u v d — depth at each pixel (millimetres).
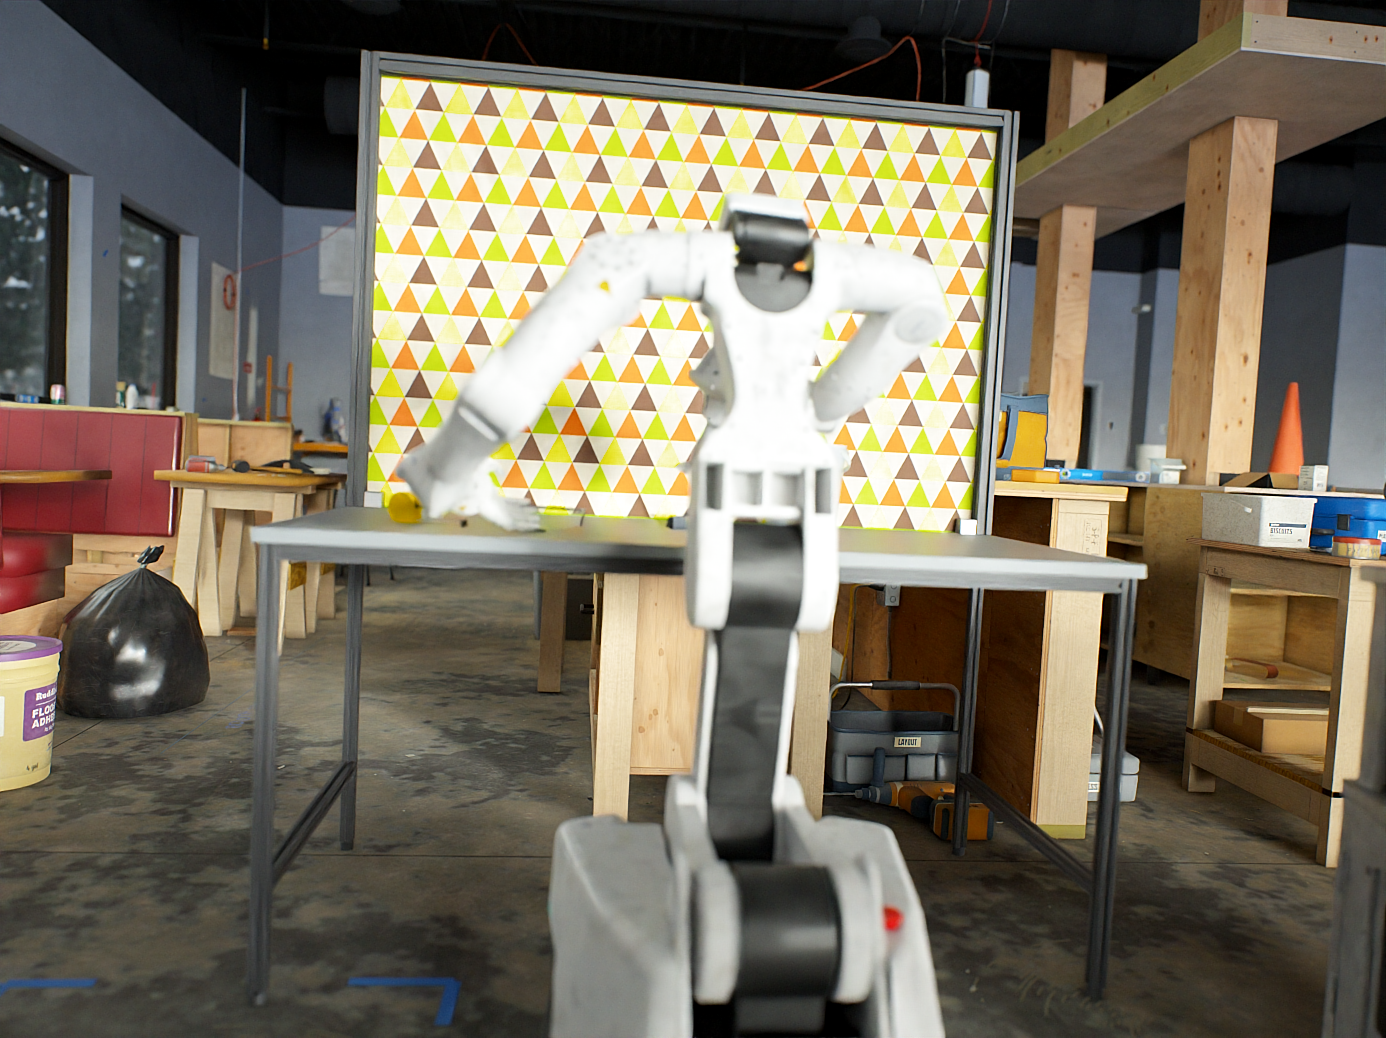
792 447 1471
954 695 3345
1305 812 2746
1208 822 2974
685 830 1444
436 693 4055
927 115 2489
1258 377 11016
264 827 1735
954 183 2546
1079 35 6268
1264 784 2912
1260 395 10970
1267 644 5100
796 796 1588
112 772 2915
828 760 3081
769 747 1546
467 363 2443
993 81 9529
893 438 2568
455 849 2484
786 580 1431
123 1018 1695
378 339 2417
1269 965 2096
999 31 6240
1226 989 1986
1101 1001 1915
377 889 2237
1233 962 2101
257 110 9585
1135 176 6015
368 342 2377
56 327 6468
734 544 1437
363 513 2180
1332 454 9931
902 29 6241
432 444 1465
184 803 2699
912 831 2772
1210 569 3204
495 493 1788
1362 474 9976
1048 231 6919
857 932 1205
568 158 2440
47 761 2839
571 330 1352
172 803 2695
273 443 6798
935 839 2720
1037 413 3171
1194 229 5256
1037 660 2762
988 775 3048
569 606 5350
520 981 1879
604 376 2480
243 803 2722
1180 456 5288
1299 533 2983
